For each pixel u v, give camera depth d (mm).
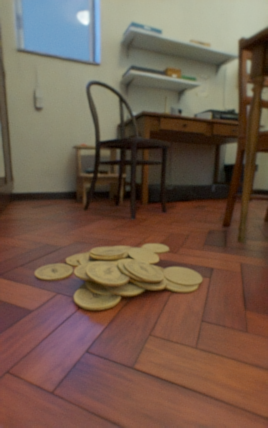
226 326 430
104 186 2439
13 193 2131
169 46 2266
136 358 353
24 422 262
